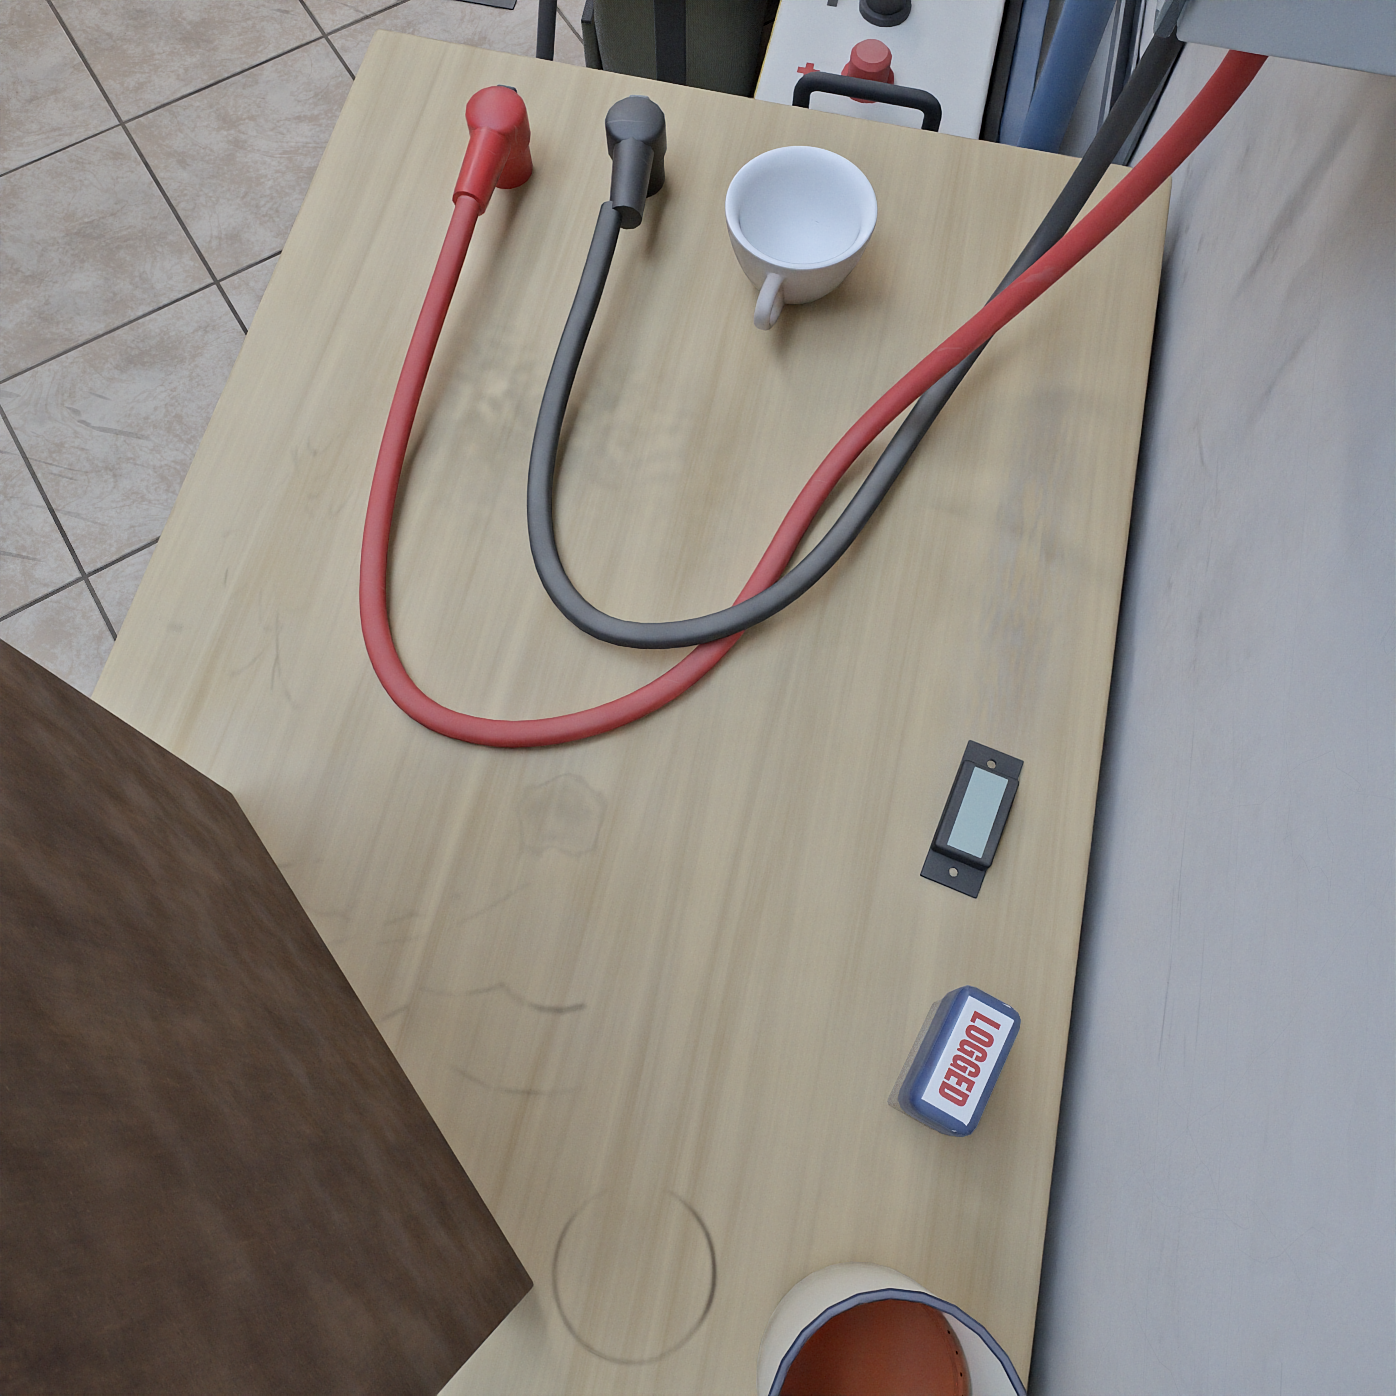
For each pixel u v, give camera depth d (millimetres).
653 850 503
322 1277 258
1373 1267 266
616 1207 456
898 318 595
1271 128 523
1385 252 375
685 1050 476
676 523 555
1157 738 493
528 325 592
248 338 588
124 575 1474
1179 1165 378
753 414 576
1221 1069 363
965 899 497
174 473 1523
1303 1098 312
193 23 1778
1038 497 562
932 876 498
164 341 1590
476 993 482
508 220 613
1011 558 551
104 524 1497
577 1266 449
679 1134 465
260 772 513
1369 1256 268
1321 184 446
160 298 1613
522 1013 480
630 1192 458
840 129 635
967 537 554
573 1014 480
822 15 849
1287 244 468
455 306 595
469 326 591
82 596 1464
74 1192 186
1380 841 301
